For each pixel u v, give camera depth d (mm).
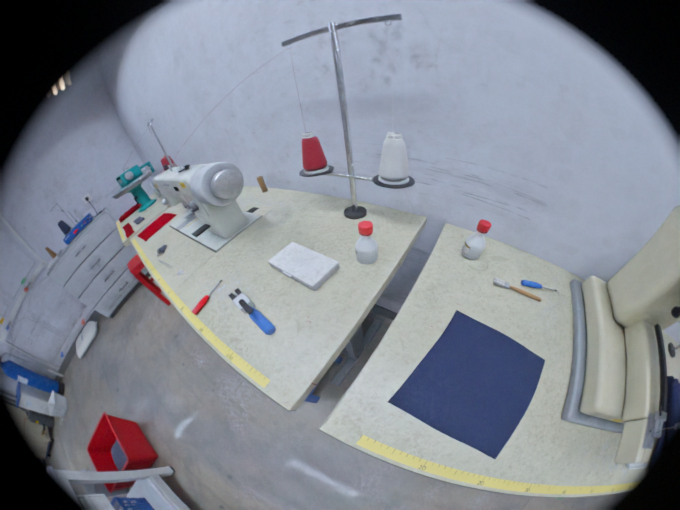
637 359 105
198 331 339
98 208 1014
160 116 548
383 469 622
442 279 368
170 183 398
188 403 841
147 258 532
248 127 484
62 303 853
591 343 197
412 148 360
